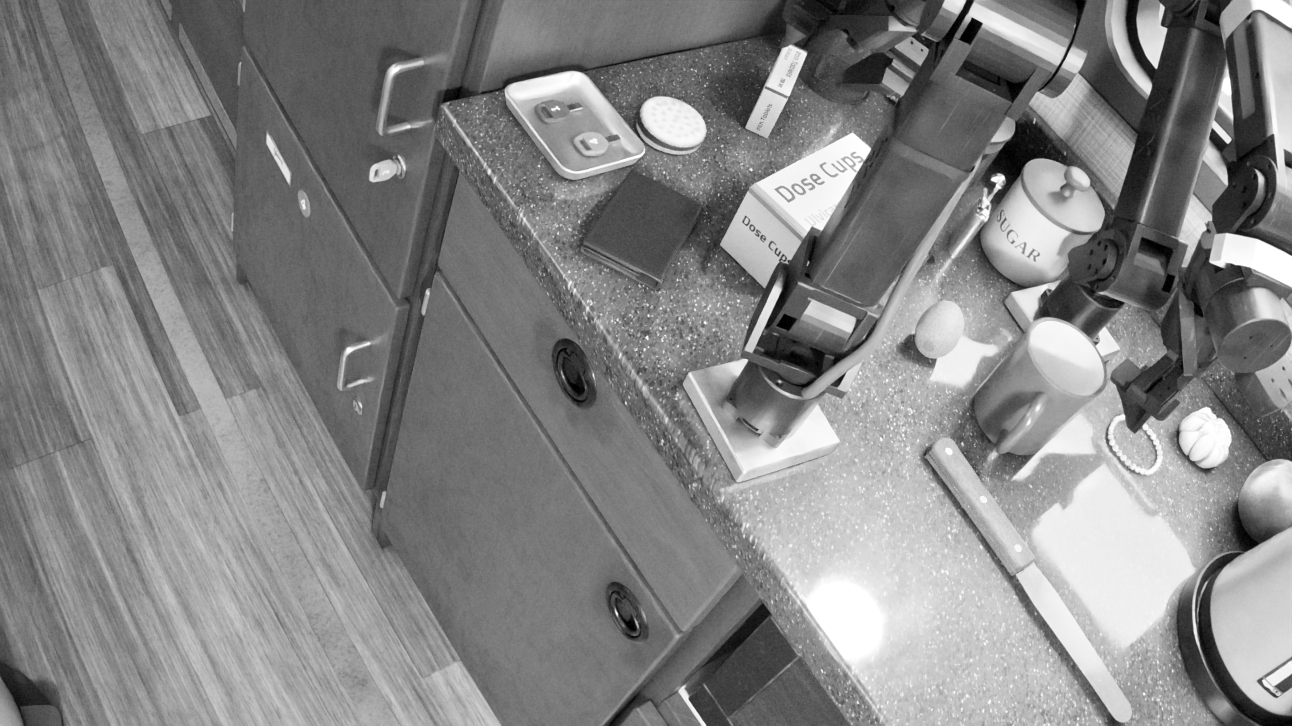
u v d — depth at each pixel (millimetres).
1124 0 1052
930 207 675
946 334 936
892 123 656
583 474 1032
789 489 844
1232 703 820
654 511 951
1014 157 1193
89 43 2121
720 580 903
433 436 1302
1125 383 864
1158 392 846
